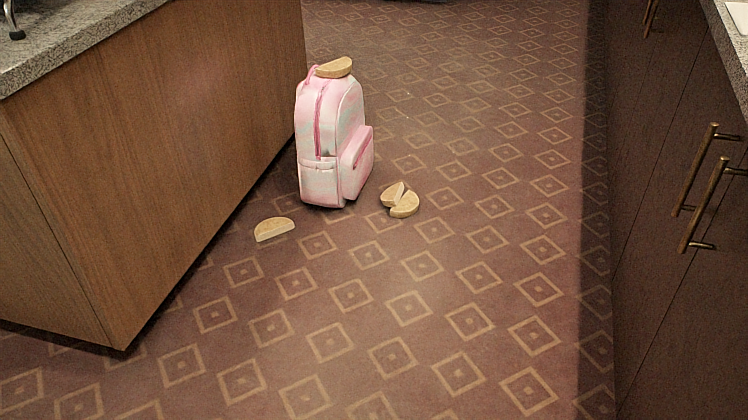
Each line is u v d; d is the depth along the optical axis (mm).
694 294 909
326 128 1775
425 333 1567
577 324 1582
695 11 1223
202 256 1825
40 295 1360
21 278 1334
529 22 3297
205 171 1638
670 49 1386
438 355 1510
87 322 1378
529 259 1784
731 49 872
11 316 1479
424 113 2509
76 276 1260
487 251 1816
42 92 1052
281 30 1956
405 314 1621
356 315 1621
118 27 1195
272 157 2062
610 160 1976
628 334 1285
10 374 1495
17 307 1436
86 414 1399
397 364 1490
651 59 1593
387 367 1484
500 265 1766
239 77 1733
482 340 1545
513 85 2697
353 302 1660
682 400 880
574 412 1376
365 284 1715
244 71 1757
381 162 2219
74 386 1461
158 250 1484
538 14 3390
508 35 3159
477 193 2053
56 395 1443
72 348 1554
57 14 1165
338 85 1806
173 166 1483
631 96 1798
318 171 1859
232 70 1686
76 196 1176
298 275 1750
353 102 1882
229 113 1712
